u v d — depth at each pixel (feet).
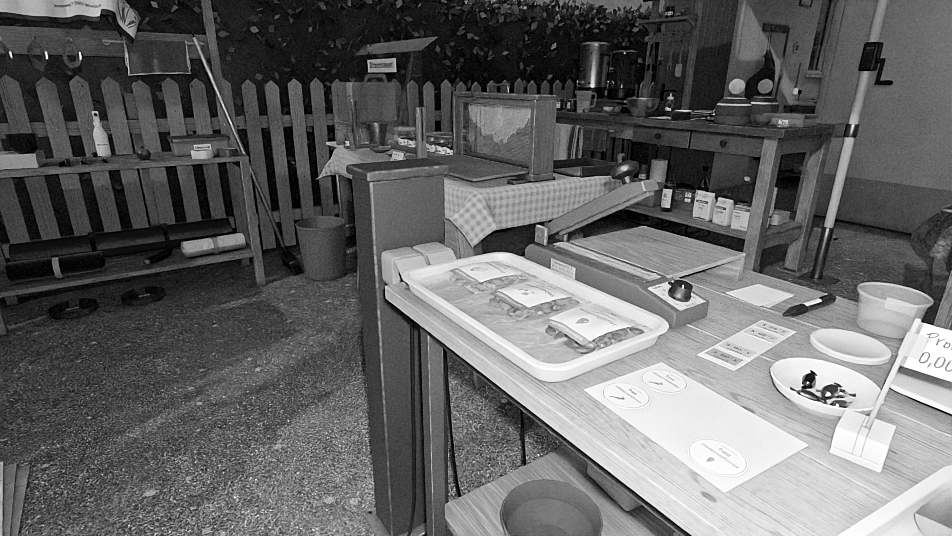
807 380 1.912
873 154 13.849
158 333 7.948
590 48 13.390
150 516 4.644
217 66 9.562
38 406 6.174
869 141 13.870
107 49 8.667
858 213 14.354
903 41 12.911
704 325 2.478
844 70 14.041
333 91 11.162
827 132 9.464
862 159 14.074
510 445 5.579
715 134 9.740
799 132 8.918
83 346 7.549
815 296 2.821
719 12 15.720
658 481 1.513
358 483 5.040
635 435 1.707
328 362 7.176
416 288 2.652
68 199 9.183
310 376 6.837
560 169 6.884
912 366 1.492
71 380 6.705
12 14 7.579
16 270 7.880
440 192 3.678
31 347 7.510
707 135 9.874
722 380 2.024
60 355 7.302
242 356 7.313
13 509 4.674
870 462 1.560
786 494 1.469
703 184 11.017
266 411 6.114
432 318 2.528
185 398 6.349
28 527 4.521
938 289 9.869
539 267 2.932
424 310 2.614
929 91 12.678
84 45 8.493
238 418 5.985
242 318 8.462
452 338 2.367
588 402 1.880
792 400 1.811
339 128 10.557
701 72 16.113
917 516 1.308
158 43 8.810
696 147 10.106
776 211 10.552
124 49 8.680
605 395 1.909
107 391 6.478
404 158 7.214
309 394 6.449
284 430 5.788
